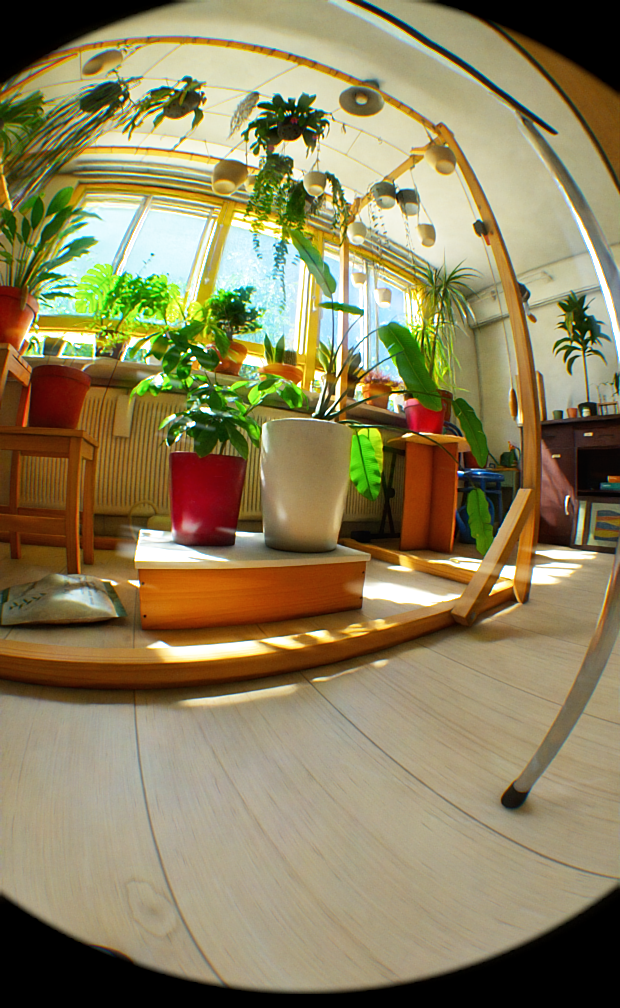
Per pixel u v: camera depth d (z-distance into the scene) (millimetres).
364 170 1333
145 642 460
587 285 1478
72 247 646
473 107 558
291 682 402
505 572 1079
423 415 1539
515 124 552
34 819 72
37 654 271
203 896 66
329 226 1922
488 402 2669
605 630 123
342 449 717
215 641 510
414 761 234
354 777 218
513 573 1055
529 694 314
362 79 549
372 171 1332
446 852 106
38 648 284
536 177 914
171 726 270
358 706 346
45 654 278
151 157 1082
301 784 208
